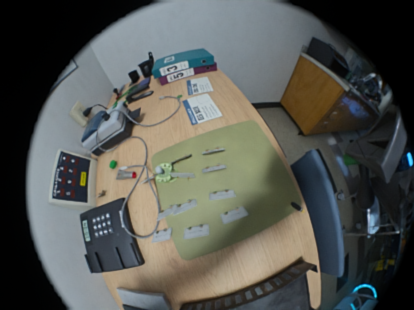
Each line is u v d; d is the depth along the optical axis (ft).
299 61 1.874
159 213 0.853
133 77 1.411
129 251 0.707
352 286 2.059
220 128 1.051
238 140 1.018
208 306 0.667
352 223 3.051
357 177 3.603
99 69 0.672
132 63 1.183
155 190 0.919
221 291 0.722
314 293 0.654
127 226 0.774
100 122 0.733
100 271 0.495
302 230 0.841
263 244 0.822
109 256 0.617
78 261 0.433
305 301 0.628
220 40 1.374
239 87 3.080
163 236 0.768
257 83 2.999
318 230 0.874
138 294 0.611
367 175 0.221
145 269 0.746
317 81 1.863
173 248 0.809
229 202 0.886
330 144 3.974
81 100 0.599
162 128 1.079
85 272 0.450
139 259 0.714
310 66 1.678
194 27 0.875
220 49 1.649
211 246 0.806
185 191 0.904
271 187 0.916
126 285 0.673
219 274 0.763
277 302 0.660
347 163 0.277
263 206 0.879
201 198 0.892
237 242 0.829
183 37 1.085
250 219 0.856
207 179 0.928
